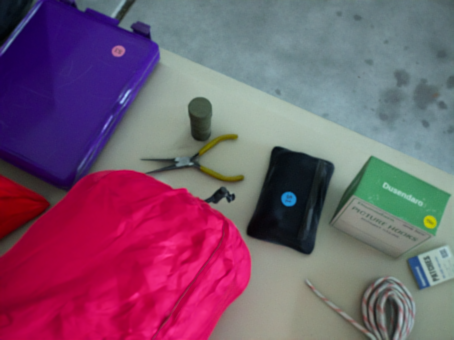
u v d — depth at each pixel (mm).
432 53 1708
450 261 680
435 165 1549
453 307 662
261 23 1731
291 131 754
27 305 442
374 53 1699
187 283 493
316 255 684
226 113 762
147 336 459
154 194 514
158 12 1735
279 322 649
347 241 693
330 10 1762
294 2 1770
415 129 1594
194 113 670
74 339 434
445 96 1645
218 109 764
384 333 617
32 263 480
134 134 744
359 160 740
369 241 677
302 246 673
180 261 493
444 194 584
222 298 535
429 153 1564
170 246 493
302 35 1717
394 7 1778
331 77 1657
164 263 486
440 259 680
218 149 739
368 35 1727
